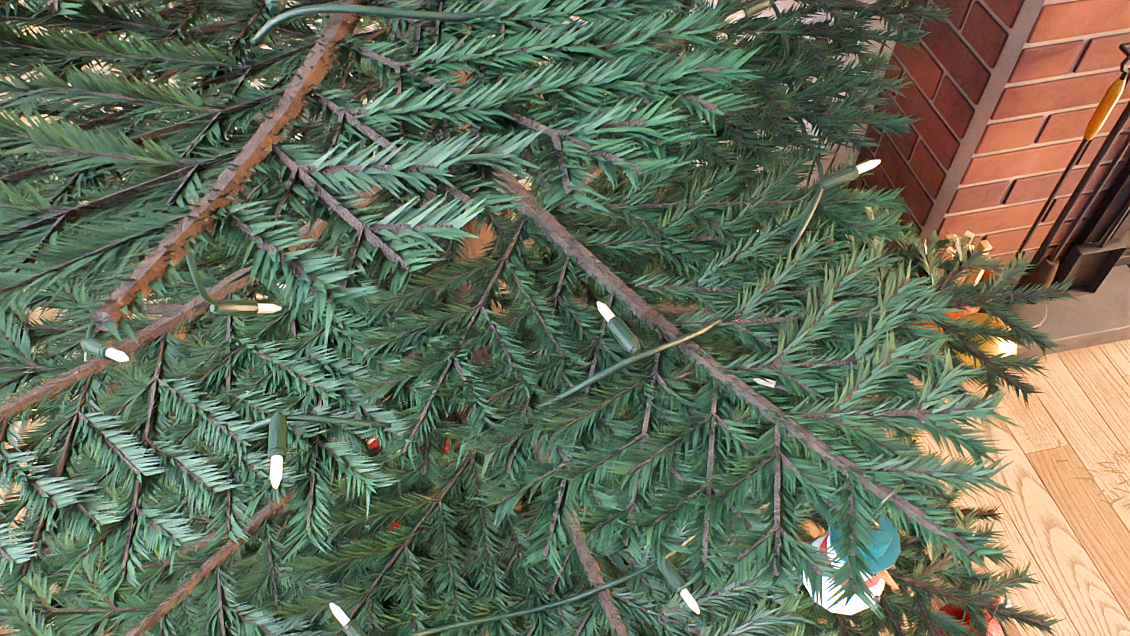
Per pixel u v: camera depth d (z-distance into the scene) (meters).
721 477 0.419
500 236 0.593
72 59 0.338
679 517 0.403
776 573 0.377
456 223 0.253
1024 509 1.402
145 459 0.431
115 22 0.361
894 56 1.540
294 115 0.306
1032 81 1.270
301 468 0.435
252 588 0.588
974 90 1.327
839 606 0.441
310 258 0.236
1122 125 1.265
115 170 0.276
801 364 0.458
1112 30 1.220
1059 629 1.283
